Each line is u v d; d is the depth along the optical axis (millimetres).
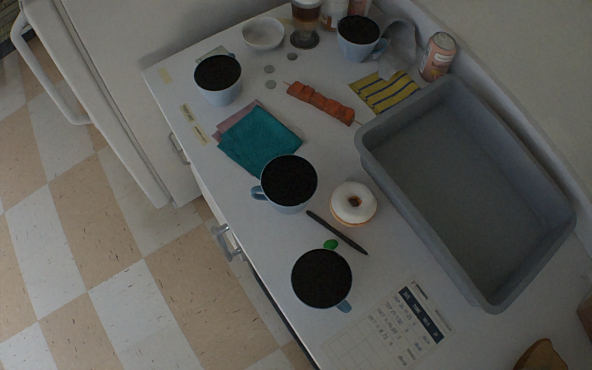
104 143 1877
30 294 1566
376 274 716
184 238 1687
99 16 758
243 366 1476
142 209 1739
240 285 1608
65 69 811
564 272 704
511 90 763
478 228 744
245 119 840
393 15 901
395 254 730
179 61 916
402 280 710
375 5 997
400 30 920
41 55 2151
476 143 822
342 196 739
